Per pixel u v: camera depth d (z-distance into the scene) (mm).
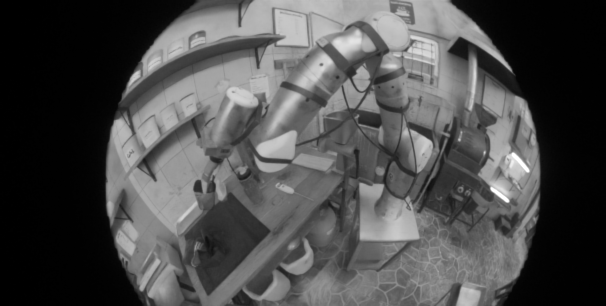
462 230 1116
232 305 382
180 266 417
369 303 834
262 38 427
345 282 1017
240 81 641
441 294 672
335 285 1004
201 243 446
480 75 410
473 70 339
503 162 634
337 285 1002
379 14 98
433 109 1162
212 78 475
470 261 772
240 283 363
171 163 455
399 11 498
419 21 474
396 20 101
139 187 249
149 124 194
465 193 898
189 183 600
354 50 169
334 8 719
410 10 400
